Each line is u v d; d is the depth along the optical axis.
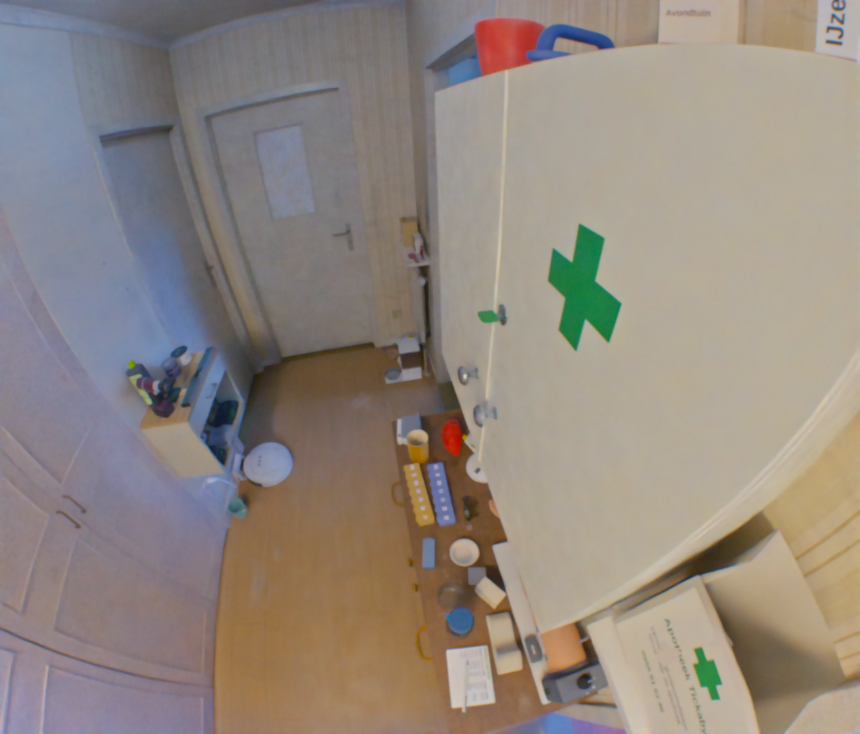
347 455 2.124
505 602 0.785
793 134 0.060
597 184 0.179
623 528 0.205
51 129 0.567
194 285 1.859
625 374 0.191
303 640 1.279
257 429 2.295
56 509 0.628
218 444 1.533
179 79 1.319
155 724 0.602
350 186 2.078
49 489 0.621
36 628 0.383
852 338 0.059
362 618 1.378
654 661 0.235
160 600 0.974
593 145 0.171
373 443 2.195
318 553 1.629
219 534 1.601
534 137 0.234
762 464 0.100
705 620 0.182
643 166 0.139
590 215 0.194
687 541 0.146
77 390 0.823
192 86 1.379
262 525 1.738
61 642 0.444
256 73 1.457
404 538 1.700
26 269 0.592
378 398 2.508
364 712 1.043
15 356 0.557
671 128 0.113
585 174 0.187
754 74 0.063
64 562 0.591
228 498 1.790
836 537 0.156
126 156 1.105
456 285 0.598
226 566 1.531
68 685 0.380
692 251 0.124
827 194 0.057
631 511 0.196
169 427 1.182
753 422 0.105
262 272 2.379
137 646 0.742
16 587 0.380
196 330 1.851
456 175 0.469
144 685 0.671
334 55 1.503
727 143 0.089
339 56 1.514
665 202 0.132
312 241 2.324
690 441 0.143
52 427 0.685
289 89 1.571
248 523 1.742
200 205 1.824
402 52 1.568
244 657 1.179
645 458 0.179
